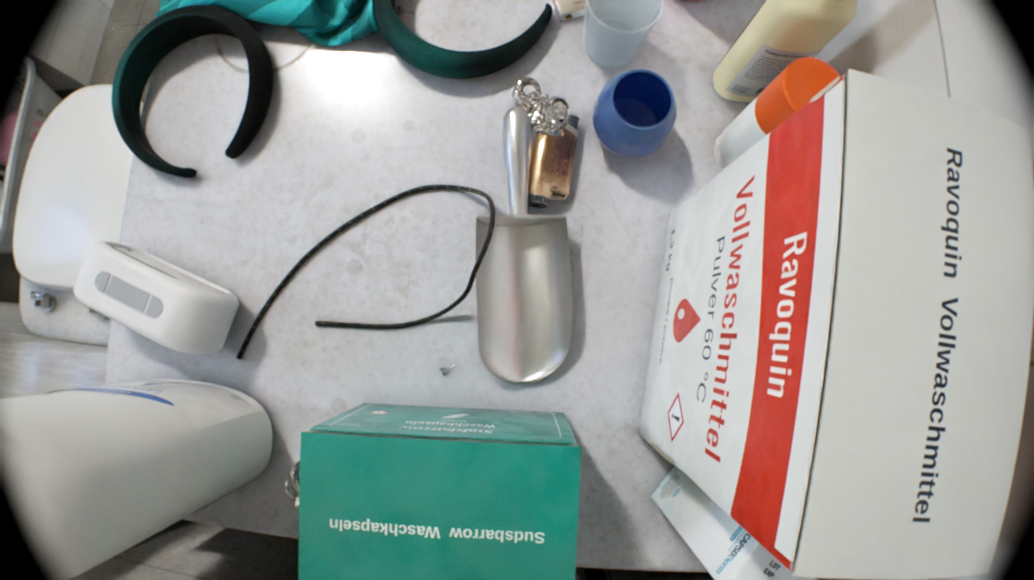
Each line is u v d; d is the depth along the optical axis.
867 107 0.168
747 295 0.234
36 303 0.808
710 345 0.272
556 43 0.412
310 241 0.401
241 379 0.394
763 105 0.313
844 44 0.367
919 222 0.165
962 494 0.159
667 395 0.334
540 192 0.382
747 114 0.338
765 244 0.223
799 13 0.283
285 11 0.384
